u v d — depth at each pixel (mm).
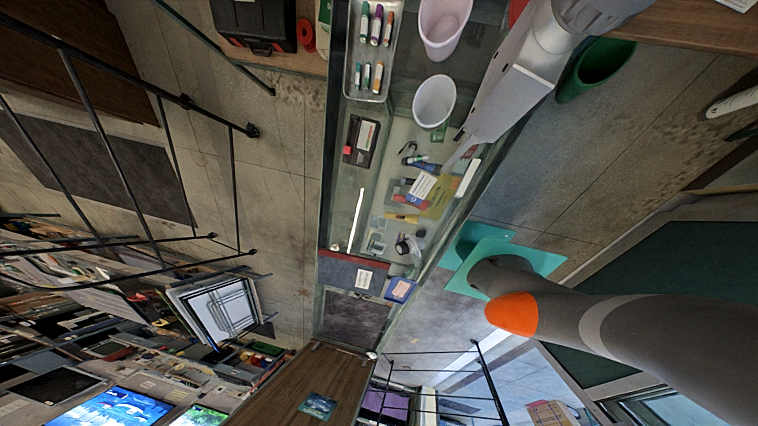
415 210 937
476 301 1655
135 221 2009
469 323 1847
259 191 1454
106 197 1875
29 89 923
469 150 530
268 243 1777
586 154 925
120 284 1499
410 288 714
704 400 126
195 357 3083
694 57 700
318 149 1177
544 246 1239
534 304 349
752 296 631
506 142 404
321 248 679
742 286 658
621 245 1099
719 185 805
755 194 770
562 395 2266
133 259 2036
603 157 918
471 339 1992
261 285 2228
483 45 391
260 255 1906
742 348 113
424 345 2253
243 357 3064
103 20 971
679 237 878
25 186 2053
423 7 289
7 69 829
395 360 2639
